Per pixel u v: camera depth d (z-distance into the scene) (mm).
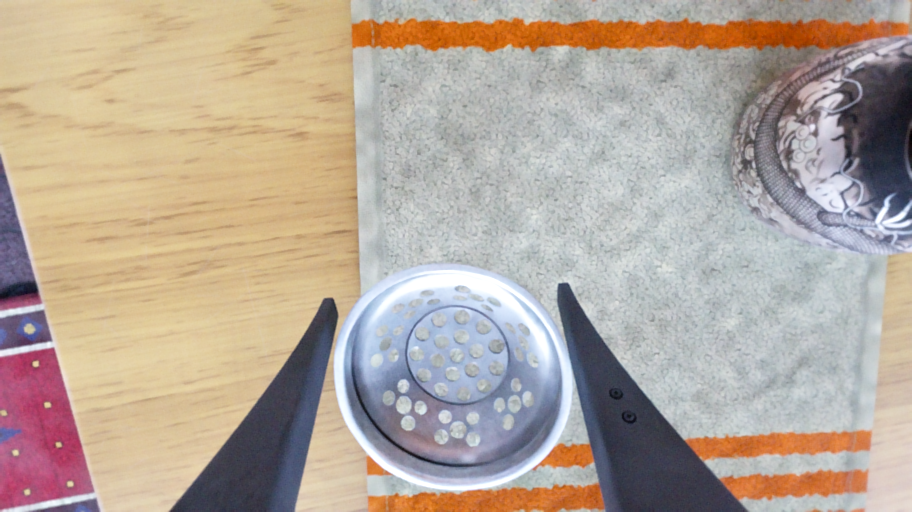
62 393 1095
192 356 225
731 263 231
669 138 222
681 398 237
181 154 214
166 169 215
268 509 121
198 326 223
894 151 160
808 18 220
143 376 224
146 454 229
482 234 222
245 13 209
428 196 219
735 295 233
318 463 234
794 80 191
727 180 226
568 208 223
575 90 218
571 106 218
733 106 223
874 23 222
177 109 212
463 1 210
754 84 222
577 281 228
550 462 237
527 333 229
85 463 1117
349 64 214
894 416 249
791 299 235
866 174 165
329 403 231
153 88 210
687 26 217
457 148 217
